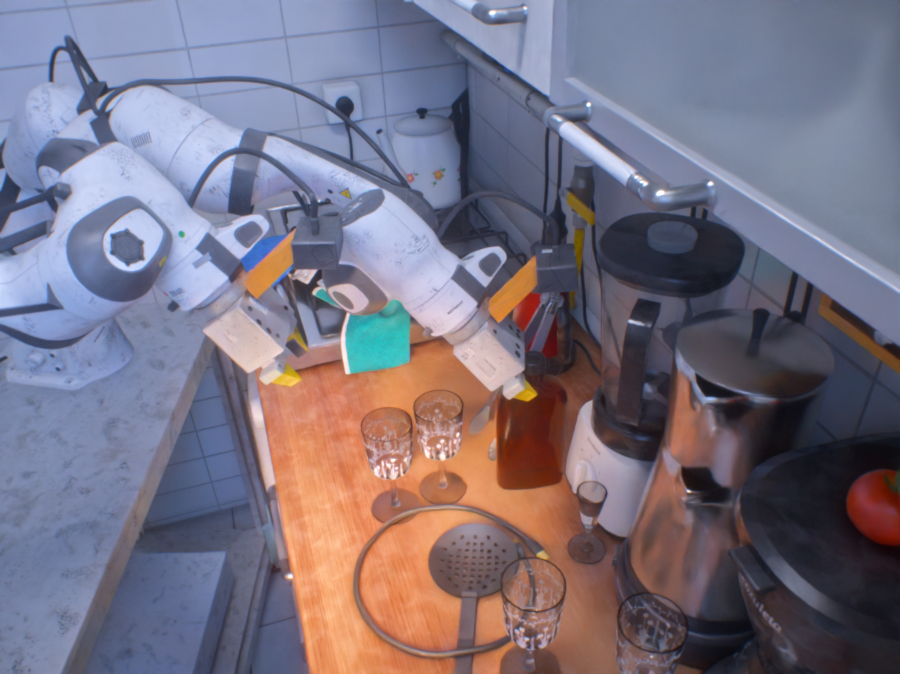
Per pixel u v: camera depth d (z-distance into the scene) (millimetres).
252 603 1816
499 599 913
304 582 943
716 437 683
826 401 836
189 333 1505
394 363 1289
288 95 1666
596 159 500
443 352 1329
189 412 2030
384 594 925
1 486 1175
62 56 1492
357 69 1682
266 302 862
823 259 373
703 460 708
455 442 986
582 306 1397
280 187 986
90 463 1210
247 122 1670
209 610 1674
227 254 801
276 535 1132
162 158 913
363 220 839
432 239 872
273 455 1134
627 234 848
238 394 1706
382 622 893
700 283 765
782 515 574
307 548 986
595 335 1342
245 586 1844
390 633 881
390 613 903
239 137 937
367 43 1659
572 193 1198
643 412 862
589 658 846
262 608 1842
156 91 935
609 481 946
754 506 583
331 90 1649
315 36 1618
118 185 734
